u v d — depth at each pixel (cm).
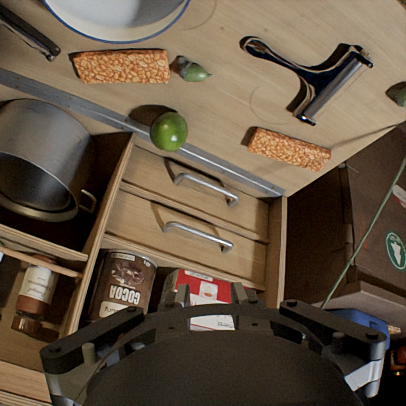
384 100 35.0
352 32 28.2
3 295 38.4
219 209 53.7
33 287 35.8
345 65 32.0
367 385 10.4
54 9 24.6
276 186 54.8
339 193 70.1
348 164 71.1
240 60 34.2
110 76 36.7
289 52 32.2
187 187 52.2
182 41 32.9
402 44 27.7
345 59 30.1
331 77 32.5
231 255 51.5
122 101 42.3
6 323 37.3
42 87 40.6
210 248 50.1
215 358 5.5
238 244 53.0
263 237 55.3
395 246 69.8
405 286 66.6
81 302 35.2
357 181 70.9
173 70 36.7
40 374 28.5
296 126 42.0
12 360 35.9
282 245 52.6
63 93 41.5
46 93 41.4
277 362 5.5
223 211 54.0
